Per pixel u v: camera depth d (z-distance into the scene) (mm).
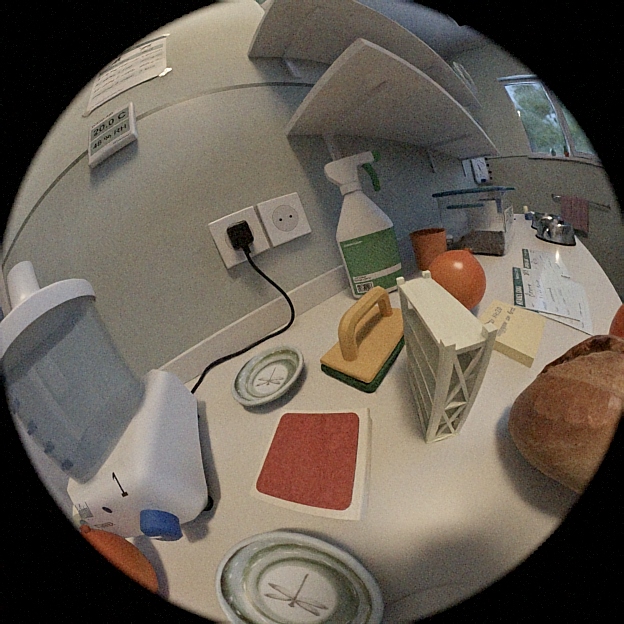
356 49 60
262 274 288
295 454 98
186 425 125
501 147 763
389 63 78
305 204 321
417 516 53
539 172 542
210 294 281
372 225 252
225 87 160
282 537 50
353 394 158
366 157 217
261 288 323
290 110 241
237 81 163
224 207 255
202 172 218
